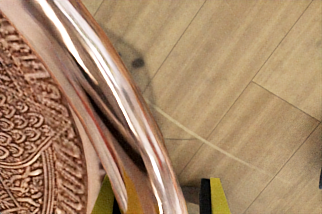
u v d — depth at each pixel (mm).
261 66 468
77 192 216
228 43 465
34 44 151
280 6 450
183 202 166
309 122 481
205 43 467
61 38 149
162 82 483
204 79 478
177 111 490
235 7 454
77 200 218
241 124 488
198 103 486
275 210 513
